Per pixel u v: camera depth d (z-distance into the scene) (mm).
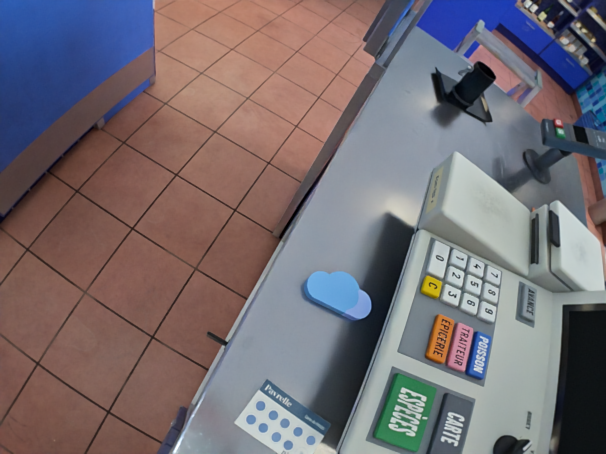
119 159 1238
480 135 627
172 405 979
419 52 683
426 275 327
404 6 483
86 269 1039
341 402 326
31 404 806
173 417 964
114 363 962
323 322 355
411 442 240
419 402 257
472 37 1253
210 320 1137
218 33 1737
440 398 267
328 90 1836
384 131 514
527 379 284
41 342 891
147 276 1114
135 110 1350
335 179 438
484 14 1915
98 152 1214
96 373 927
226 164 1407
